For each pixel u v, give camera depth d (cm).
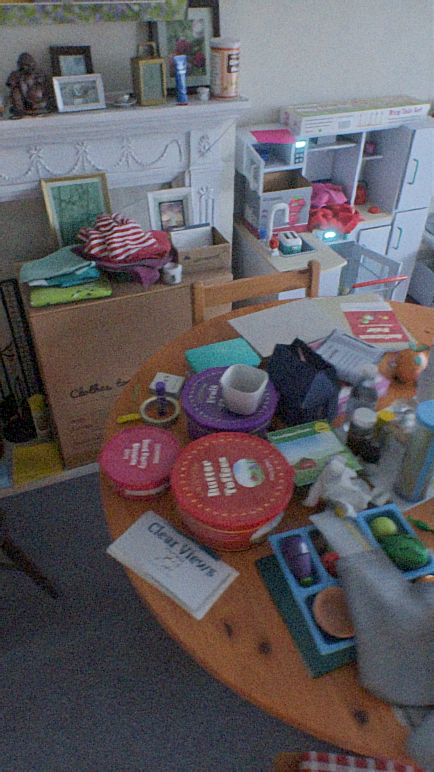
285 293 222.6
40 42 169.2
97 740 146.5
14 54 168.6
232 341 144.2
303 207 235.3
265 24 217.6
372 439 118.3
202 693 155.5
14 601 175.6
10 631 168.3
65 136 175.1
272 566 99.4
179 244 195.0
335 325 152.2
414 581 95.7
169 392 134.5
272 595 95.1
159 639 166.8
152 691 155.7
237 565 100.6
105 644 165.5
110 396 198.6
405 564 95.7
